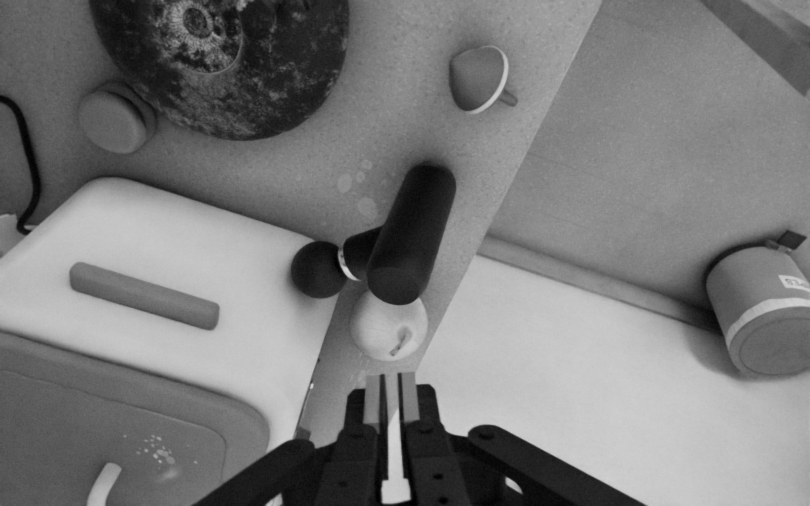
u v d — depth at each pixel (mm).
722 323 1479
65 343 395
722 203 1466
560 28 410
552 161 1442
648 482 1151
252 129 440
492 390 1202
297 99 418
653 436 1252
